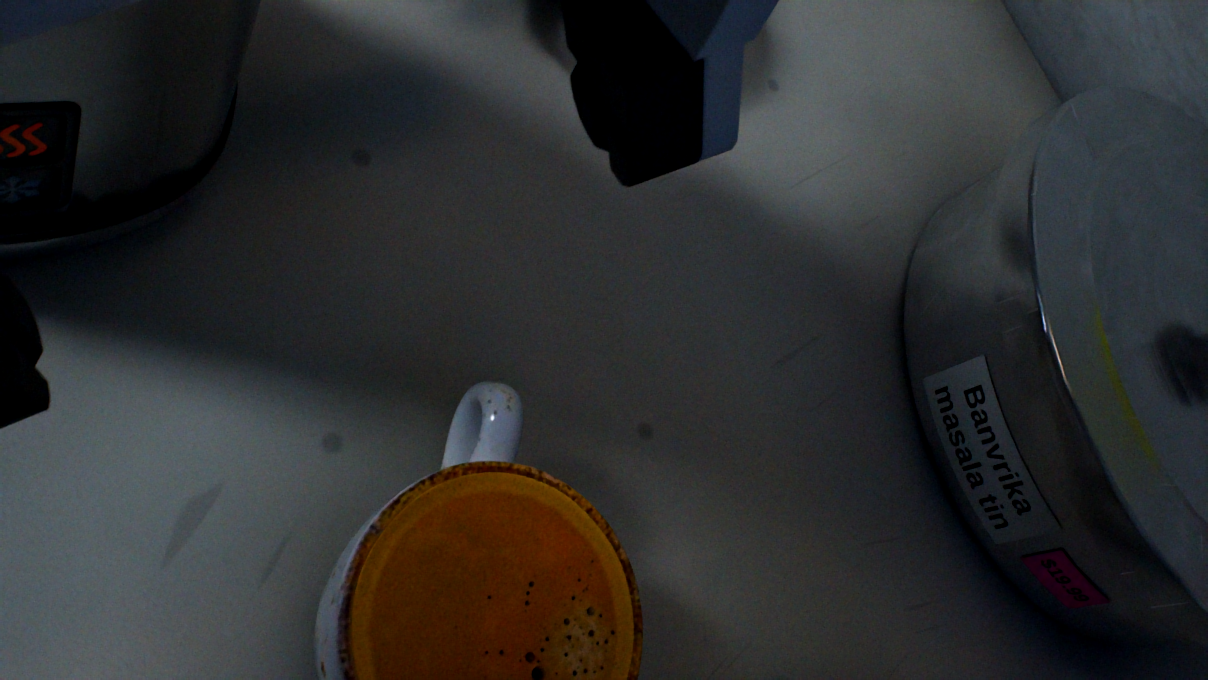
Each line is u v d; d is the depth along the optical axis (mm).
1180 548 285
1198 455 302
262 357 236
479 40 300
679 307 306
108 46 156
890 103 395
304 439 235
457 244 273
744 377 310
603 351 286
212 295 235
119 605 204
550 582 206
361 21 281
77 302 219
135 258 229
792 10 382
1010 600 336
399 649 186
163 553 212
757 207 337
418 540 195
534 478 210
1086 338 295
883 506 321
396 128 275
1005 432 311
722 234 325
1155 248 329
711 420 297
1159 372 306
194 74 180
